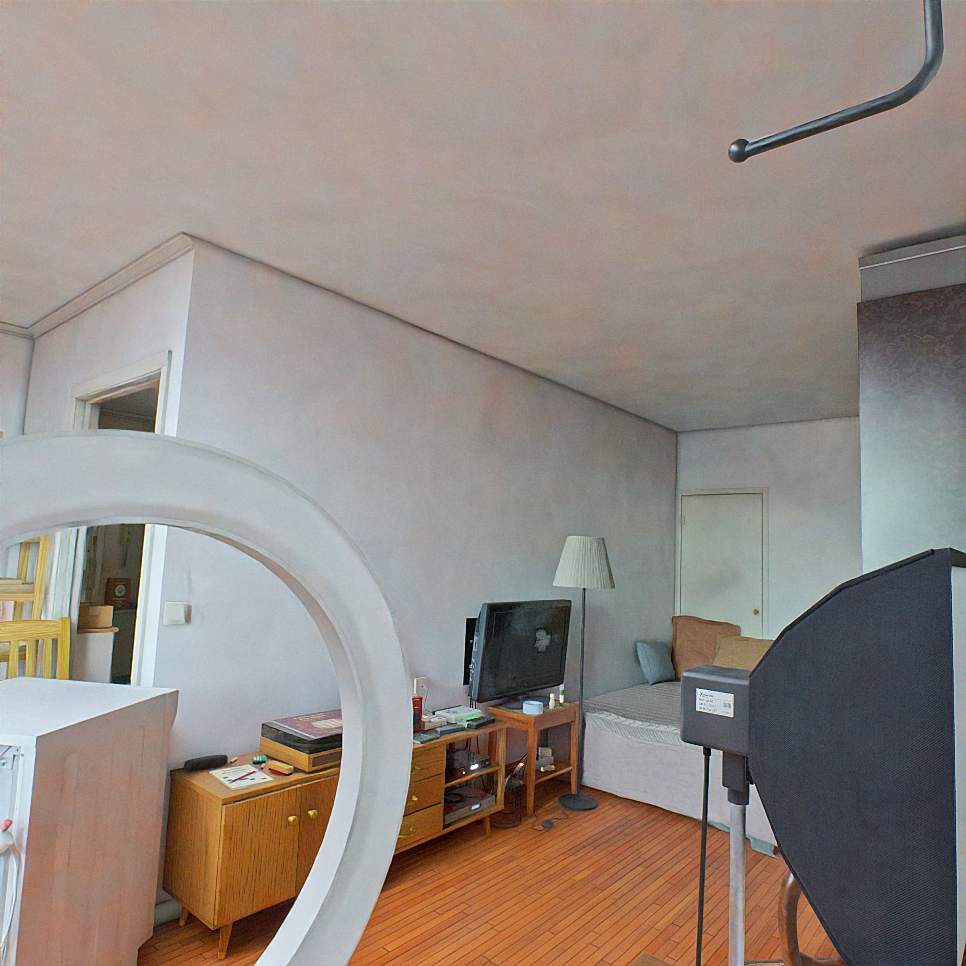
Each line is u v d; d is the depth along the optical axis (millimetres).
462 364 3748
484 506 3851
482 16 1448
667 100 1689
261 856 2233
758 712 726
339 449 3061
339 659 337
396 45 1543
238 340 2687
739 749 765
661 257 2570
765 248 2455
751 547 5442
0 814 1642
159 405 2563
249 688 2667
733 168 1967
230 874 2144
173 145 1970
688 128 1795
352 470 3115
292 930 311
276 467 2802
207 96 1746
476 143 1905
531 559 4189
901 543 2211
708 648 5392
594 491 4818
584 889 2748
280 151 1982
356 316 3167
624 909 2600
